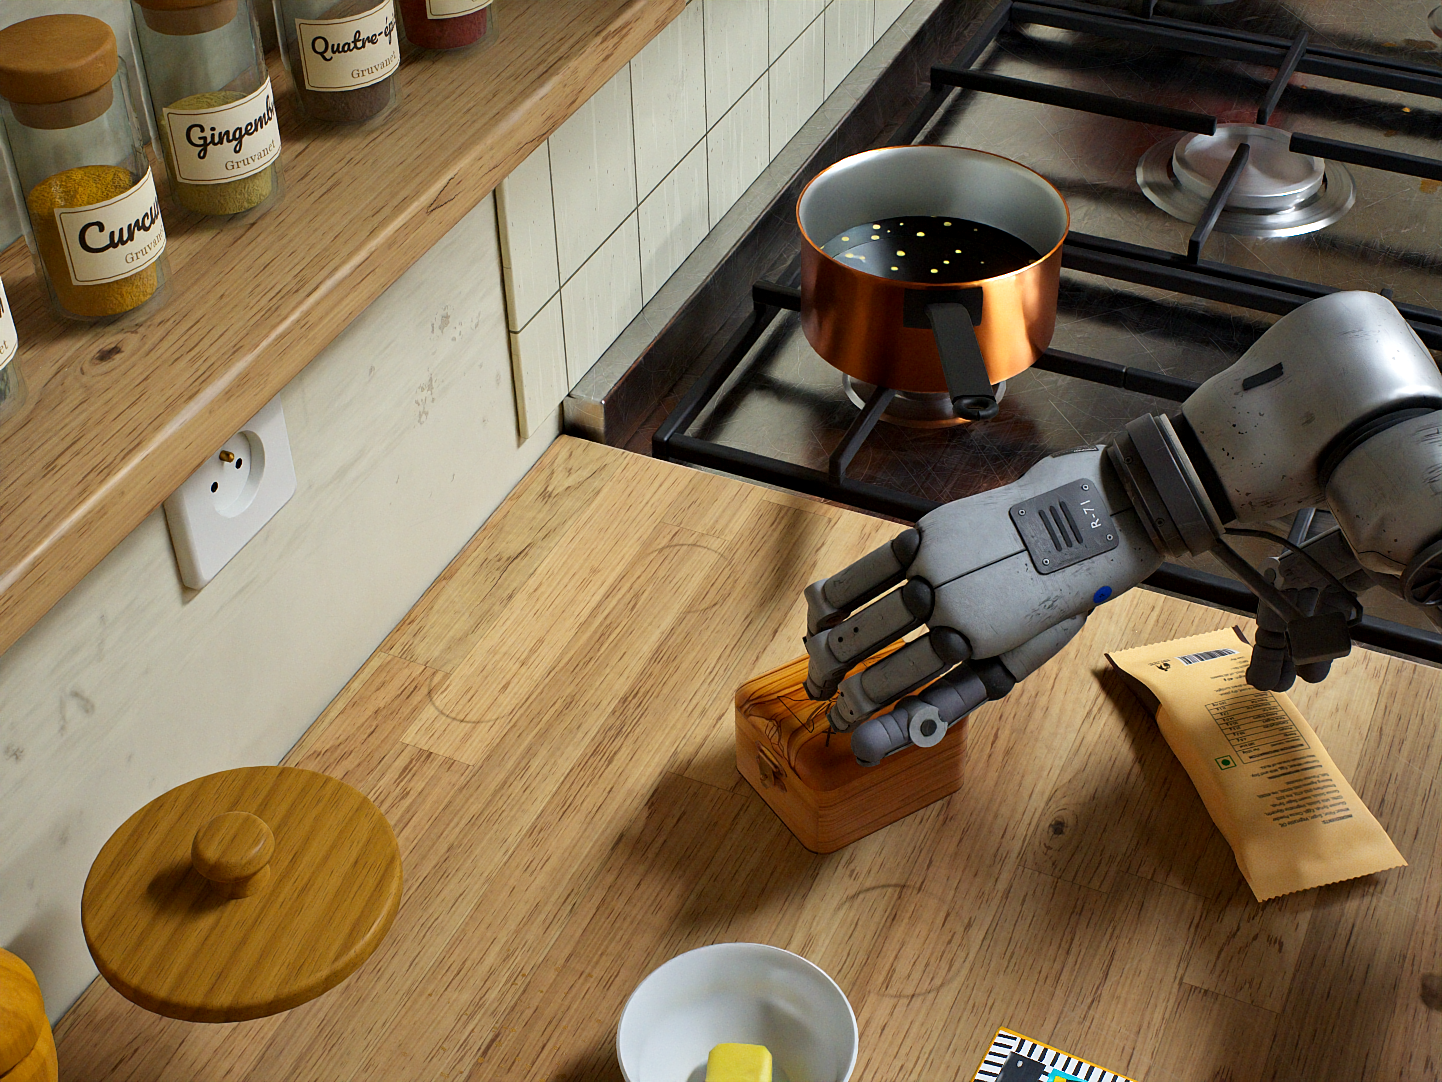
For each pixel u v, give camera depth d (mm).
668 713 1054
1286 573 938
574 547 1158
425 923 950
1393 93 1609
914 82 1618
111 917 800
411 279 1037
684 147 1293
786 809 984
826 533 1163
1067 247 1391
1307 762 982
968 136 1566
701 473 1208
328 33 778
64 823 883
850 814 969
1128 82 1630
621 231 1239
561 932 945
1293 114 1585
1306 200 1484
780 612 1112
